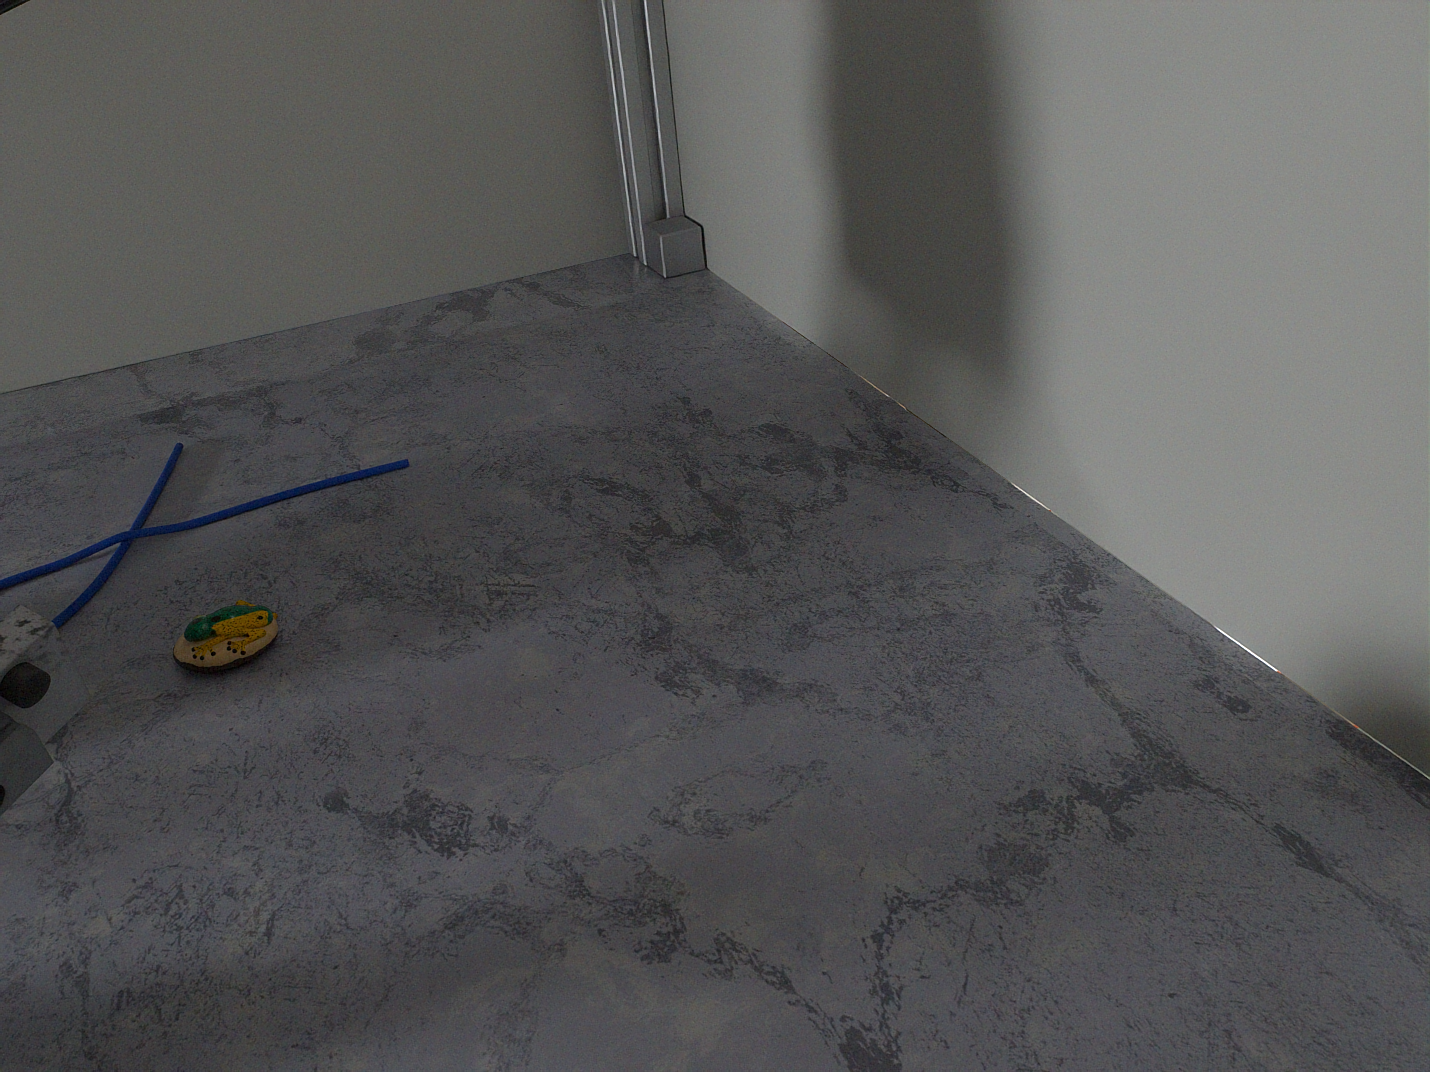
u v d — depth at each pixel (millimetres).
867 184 696
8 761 158
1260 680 494
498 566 617
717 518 639
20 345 869
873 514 629
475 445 738
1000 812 443
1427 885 399
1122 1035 362
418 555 634
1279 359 449
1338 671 466
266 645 563
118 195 849
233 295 912
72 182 834
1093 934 394
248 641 556
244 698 542
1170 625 528
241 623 559
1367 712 458
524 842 451
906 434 701
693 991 389
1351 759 451
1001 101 559
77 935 432
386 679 544
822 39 697
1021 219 571
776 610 563
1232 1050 355
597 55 938
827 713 498
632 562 610
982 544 596
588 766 484
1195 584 529
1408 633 430
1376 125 385
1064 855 423
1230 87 434
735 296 917
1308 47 400
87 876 456
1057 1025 367
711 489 666
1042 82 529
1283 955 381
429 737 508
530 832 455
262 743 514
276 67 852
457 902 429
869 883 420
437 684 538
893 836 438
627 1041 375
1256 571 492
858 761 473
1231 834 425
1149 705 486
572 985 395
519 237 980
